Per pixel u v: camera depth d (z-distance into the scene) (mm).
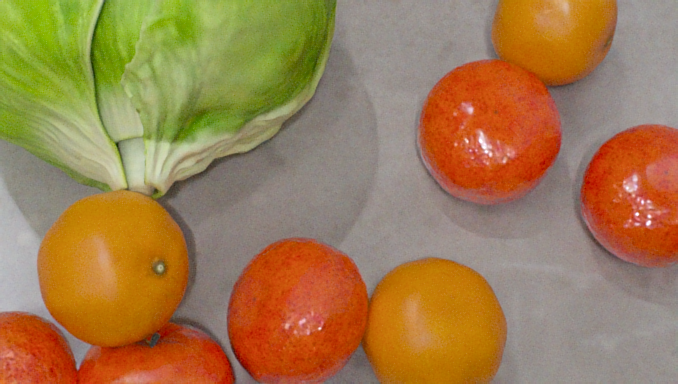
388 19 820
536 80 766
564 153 797
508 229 781
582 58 771
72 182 777
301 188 783
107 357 693
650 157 747
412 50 814
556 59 769
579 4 761
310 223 776
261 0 674
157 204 685
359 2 822
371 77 807
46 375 681
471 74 760
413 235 777
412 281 715
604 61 817
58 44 658
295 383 712
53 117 689
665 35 825
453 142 751
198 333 713
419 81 808
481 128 749
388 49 813
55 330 699
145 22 654
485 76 758
